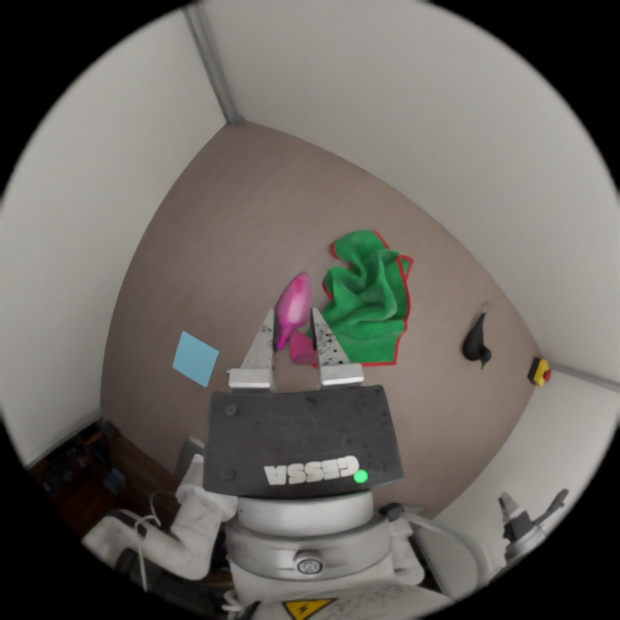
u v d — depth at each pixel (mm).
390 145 232
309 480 72
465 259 345
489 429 380
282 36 83
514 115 57
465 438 374
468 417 369
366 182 327
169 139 217
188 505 212
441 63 60
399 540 269
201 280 324
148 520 1095
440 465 375
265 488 68
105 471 1109
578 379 202
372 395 103
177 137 229
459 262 344
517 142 85
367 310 287
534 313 300
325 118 237
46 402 114
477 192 203
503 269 296
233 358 334
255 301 330
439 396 358
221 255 323
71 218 126
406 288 307
